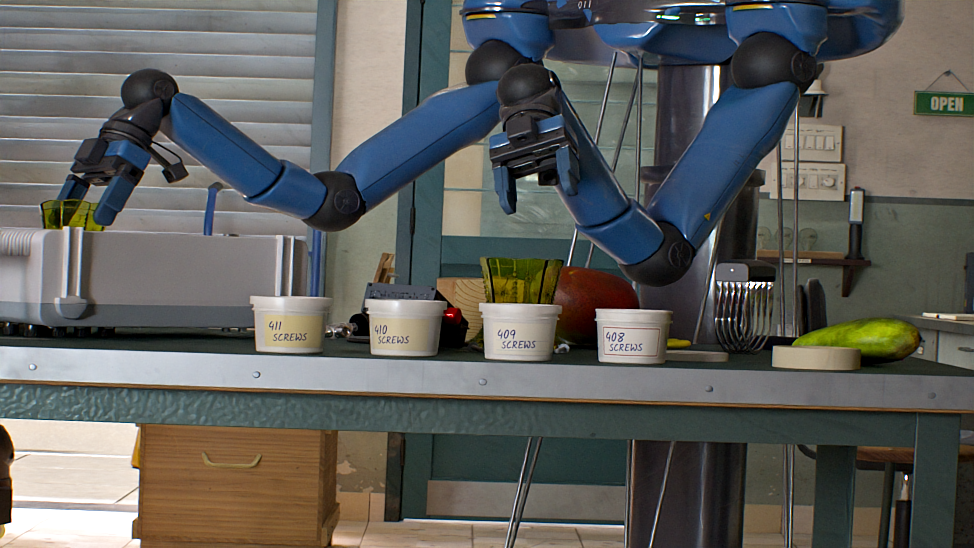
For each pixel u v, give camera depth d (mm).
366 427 2392
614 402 2346
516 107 2831
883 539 4983
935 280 7098
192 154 3145
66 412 2391
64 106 6987
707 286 3262
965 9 7087
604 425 2392
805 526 7099
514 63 3379
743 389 2343
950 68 7089
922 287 7098
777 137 3126
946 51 7089
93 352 2342
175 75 6997
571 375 2342
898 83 7090
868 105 7091
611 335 2409
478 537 6781
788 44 3141
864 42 3289
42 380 2342
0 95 6997
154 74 3084
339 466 7103
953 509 2390
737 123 3099
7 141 6996
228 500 5958
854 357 2424
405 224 7098
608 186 2946
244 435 5956
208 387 2345
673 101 3447
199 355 2342
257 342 2412
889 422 2392
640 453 3469
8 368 2342
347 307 7097
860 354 2443
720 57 3371
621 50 3308
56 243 2552
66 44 6985
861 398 2343
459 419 2392
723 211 3076
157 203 6992
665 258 3007
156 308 2653
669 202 3055
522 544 6644
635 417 2392
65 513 7016
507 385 2342
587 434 2392
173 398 2391
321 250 6983
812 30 3130
